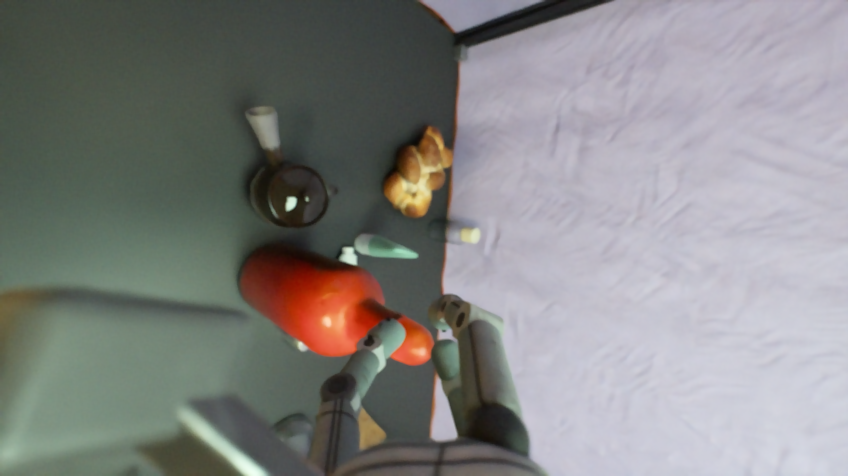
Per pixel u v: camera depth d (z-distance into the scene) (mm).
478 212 764
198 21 364
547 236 659
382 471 61
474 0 632
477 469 60
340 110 529
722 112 470
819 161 412
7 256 281
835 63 400
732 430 482
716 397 494
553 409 671
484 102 736
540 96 649
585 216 605
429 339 269
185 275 388
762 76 442
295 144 476
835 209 407
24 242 287
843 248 401
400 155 616
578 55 598
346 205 565
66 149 299
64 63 291
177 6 348
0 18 262
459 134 794
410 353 260
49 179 294
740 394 476
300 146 482
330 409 109
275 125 366
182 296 389
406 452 65
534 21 634
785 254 435
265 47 424
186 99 365
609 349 592
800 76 420
